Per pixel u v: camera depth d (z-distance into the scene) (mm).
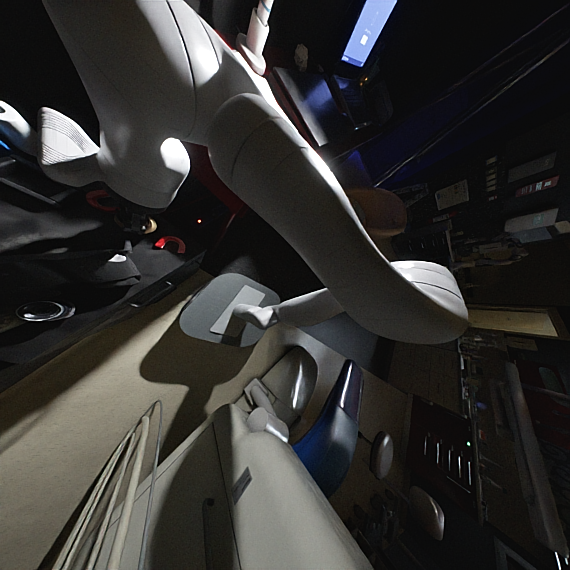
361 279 107
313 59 537
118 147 127
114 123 105
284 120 87
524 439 322
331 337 1666
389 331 133
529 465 305
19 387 522
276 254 1277
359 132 773
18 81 243
